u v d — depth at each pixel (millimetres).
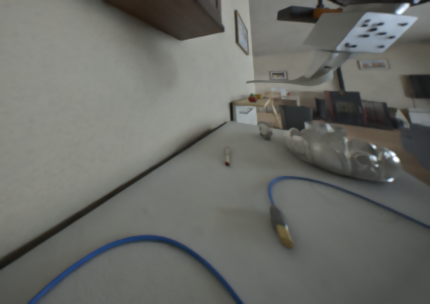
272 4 2009
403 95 3220
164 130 298
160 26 292
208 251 127
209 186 211
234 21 973
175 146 323
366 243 139
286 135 339
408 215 172
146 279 108
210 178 230
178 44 371
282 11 270
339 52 237
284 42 3600
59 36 165
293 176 238
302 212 172
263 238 140
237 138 417
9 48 133
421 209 182
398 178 247
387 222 162
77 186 166
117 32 227
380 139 2181
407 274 116
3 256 120
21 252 128
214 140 395
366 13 175
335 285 108
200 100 447
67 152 161
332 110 3466
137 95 249
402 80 3267
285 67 4647
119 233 140
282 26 2695
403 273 117
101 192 187
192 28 297
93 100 189
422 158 1278
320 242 138
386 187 222
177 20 263
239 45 989
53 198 148
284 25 2650
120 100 221
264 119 3339
